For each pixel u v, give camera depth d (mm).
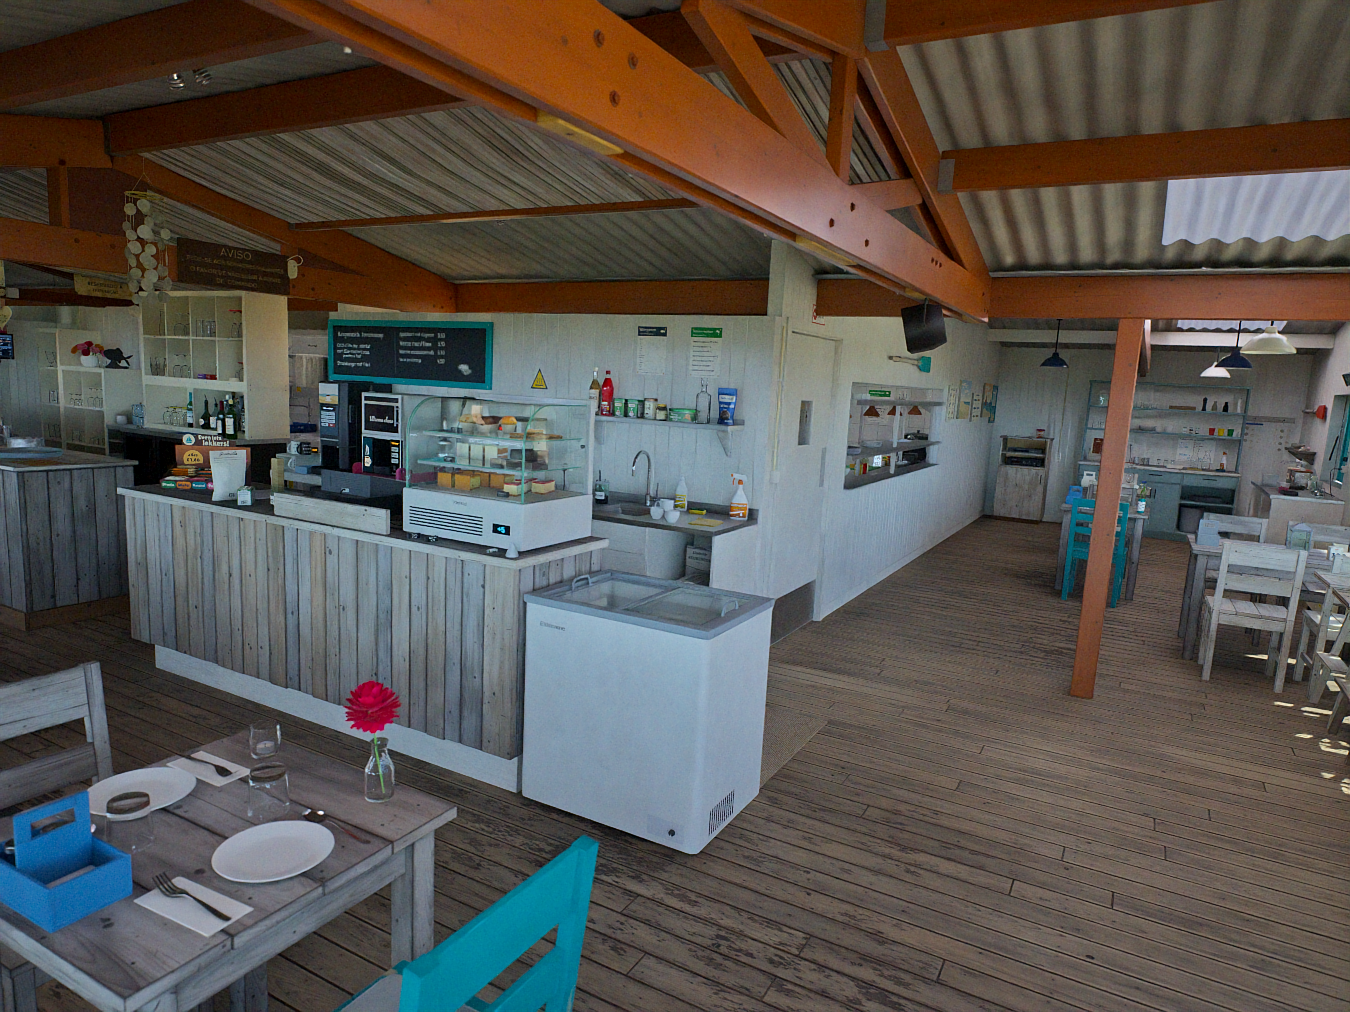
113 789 1827
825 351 5839
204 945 1369
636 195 4209
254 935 1434
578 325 5613
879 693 4862
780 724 4327
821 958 2573
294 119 3828
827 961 2561
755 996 2399
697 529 4663
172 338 7428
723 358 5133
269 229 5437
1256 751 4312
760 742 3446
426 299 6659
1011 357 12114
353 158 4248
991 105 3222
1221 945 2736
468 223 5554
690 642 2926
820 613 6300
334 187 4706
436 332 6199
